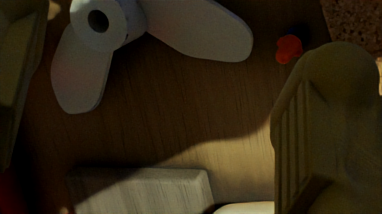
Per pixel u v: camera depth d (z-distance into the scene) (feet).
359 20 1.147
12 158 1.791
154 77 1.500
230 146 1.501
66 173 1.703
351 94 0.486
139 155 1.626
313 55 0.503
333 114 0.479
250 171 1.509
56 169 1.770
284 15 1.303
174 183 1.542
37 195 1.849
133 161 1.643
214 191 1.580
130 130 1.601
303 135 0.467
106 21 1.362
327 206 0.434
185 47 1.367
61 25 1.542
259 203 1.453
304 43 1.291
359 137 0.477
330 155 0.451
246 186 1.534
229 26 1.249
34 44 0.478
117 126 1.612
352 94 0.486
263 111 1.423
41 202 1.856
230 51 1.315
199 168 1.567
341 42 0.503
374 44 1.155
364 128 0.486
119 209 1.655
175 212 1.581
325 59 0.493
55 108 1.670
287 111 0.529
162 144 1.580
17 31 0.449
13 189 1.782
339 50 0.492
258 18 1.329
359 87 0.487
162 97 1.516
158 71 1.488
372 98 0.502
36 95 1.676
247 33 1.245
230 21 1.235
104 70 1.401
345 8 1.147
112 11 1.281
